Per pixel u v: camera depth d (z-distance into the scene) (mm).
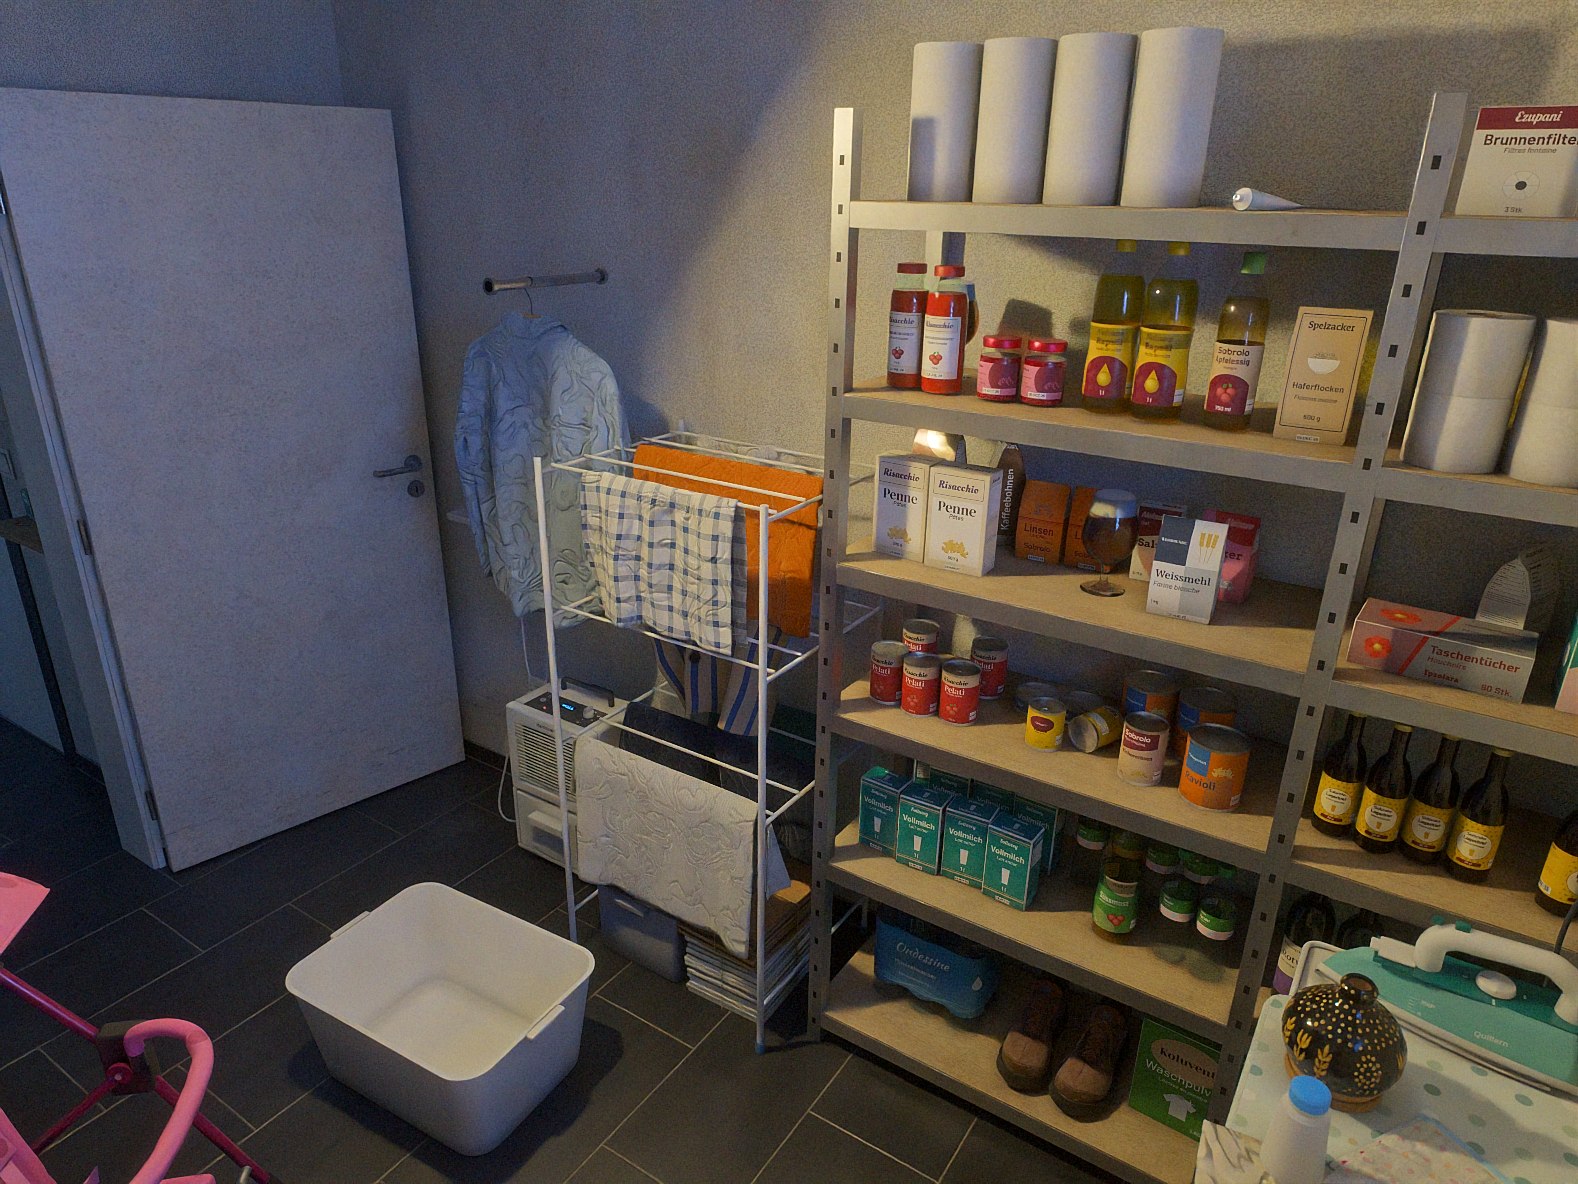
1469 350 1333
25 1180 1439
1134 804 1785
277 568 2894
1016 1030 2222
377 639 3165
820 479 2086
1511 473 1365
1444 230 1290
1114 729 1937
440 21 2635
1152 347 1603
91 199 2369
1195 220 1441
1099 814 1808
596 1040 2391
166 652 2750
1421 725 1477
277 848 3052
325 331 2809
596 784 2423
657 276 2499
